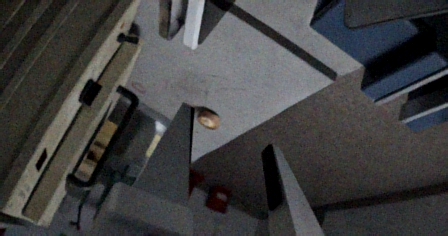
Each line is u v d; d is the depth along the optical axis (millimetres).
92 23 459
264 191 4080
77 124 545
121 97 893
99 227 92
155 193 103
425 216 2454
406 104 379
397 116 2047
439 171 2341
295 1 453
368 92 361
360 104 2101
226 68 642
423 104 353
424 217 2458
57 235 3775
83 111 553
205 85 719
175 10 395
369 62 354
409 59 307
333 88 2080
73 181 545
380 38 321
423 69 301
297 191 144
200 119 817
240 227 4764
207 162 3979
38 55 420
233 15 521
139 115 953
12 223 1556
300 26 487
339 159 2774
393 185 2787
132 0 489
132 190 96
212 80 694
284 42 541
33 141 396
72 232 3847
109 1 476
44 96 414
